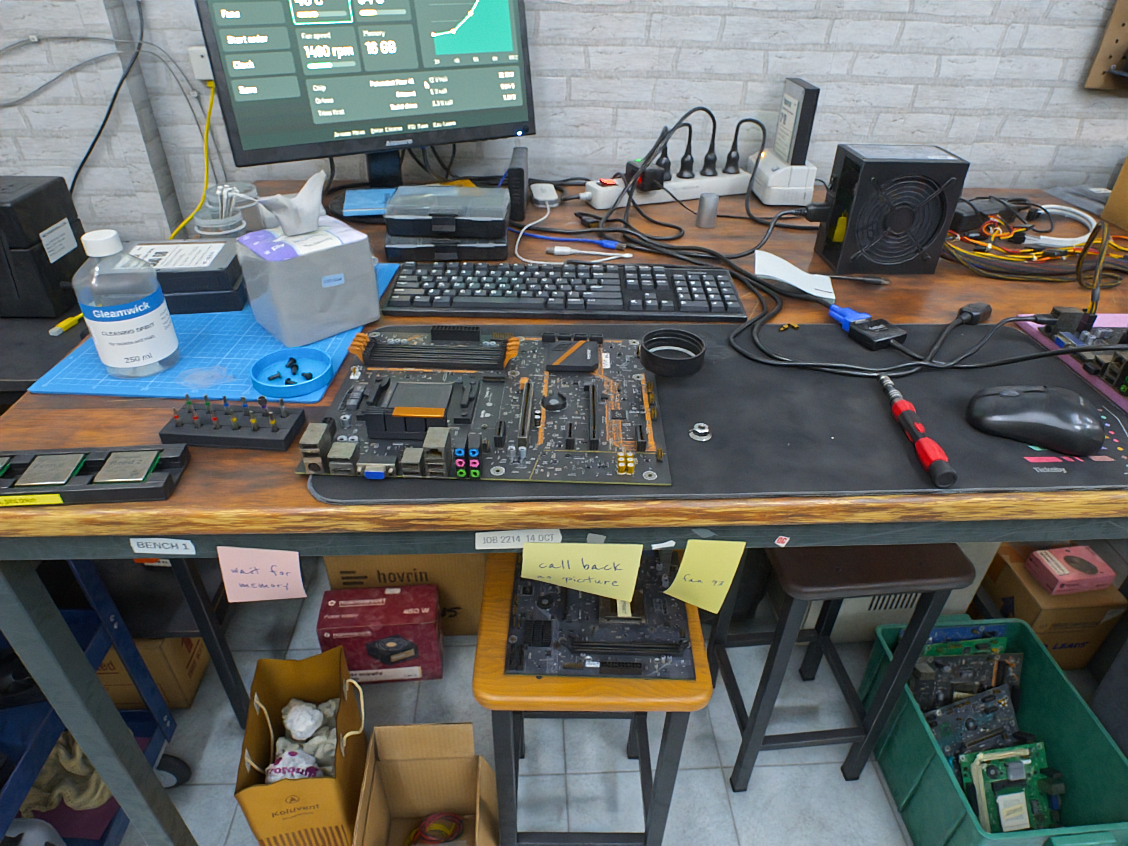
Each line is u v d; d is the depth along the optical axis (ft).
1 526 1.750
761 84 3.976
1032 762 4.113
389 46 3.259
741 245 3.376
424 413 1.945
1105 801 3.790
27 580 1.989
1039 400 2.039
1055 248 3.469
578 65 3.874
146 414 2.100
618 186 3.752
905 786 4.102
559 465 1.914
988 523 1.967
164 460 1.865
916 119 4.125
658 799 3.289
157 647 4.279
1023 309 2.865
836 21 3.809
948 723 4.134
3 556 1.852
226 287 2.594
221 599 4.254
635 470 1.904
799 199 3.854
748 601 5.061
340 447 1.852
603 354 2.424
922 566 3.280
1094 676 5.002
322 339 2.477
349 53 3.187
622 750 4.496
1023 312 2.841
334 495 1.806
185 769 4.109
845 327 2.632
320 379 2.206
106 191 3.933
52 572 4.014
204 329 2.528
